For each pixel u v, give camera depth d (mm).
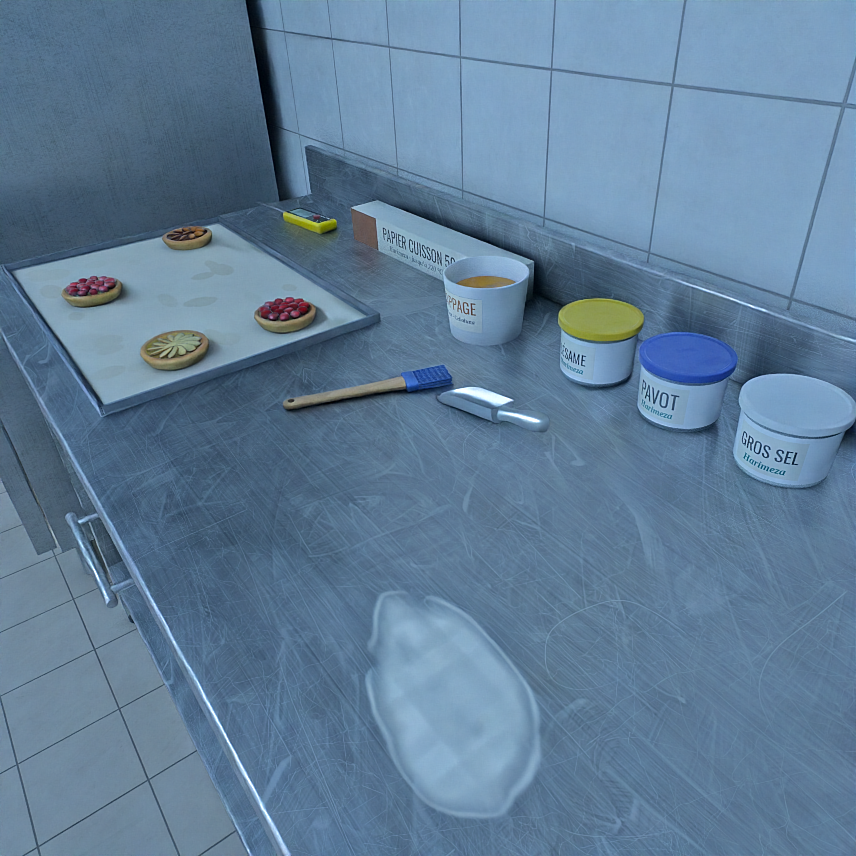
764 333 817
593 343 843
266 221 1463
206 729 1309
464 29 1094
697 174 863
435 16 1136
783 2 723
